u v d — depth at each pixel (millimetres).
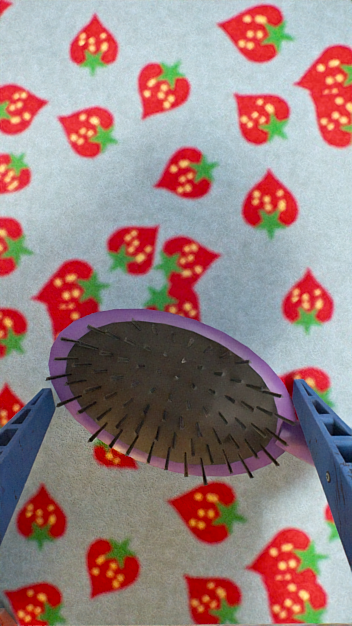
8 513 131
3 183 191
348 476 114
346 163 185
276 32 188
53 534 186
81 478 186
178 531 184
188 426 165
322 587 181
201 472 171
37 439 157
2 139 192
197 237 187
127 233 188
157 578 183
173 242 187
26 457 146
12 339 189
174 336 169
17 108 192
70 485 186
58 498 186
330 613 180
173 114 189
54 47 192
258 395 168
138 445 170
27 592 186
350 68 186
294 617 181
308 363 183
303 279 185
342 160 185
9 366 189
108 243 188
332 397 183
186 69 189
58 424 187
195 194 187
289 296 185
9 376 188
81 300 188
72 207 189
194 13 190
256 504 183
